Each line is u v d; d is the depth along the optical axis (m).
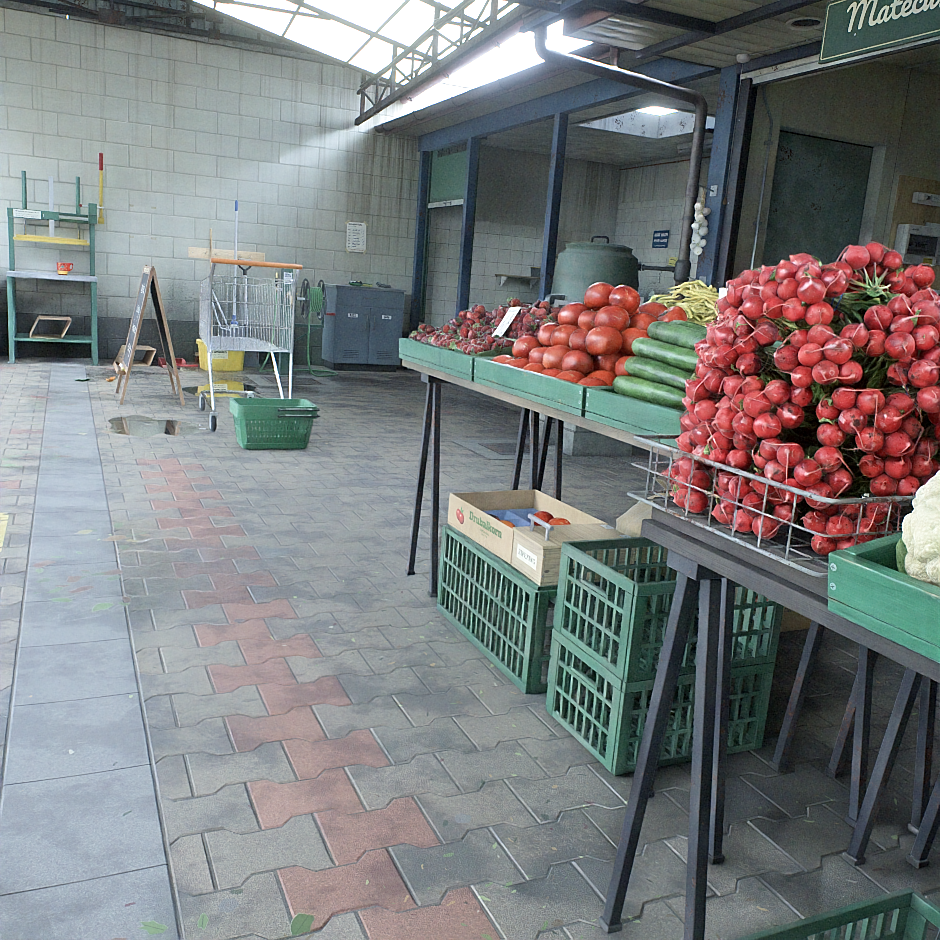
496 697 2.207
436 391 2.803
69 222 8.245
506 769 1.884
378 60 8.423
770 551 1.046
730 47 4.698
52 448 4.586
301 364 9.416
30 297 8.250
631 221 10.257
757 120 5.128
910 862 1.663
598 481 4.795
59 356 8.457
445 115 8.038
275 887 1.474
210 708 2.046
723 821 1.619
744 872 1.603
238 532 3.397
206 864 1.515
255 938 1.358
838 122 5.364
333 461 4.788
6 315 8.202
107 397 6.338
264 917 1.404
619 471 5.104
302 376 8.425
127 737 1.896
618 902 1.410
